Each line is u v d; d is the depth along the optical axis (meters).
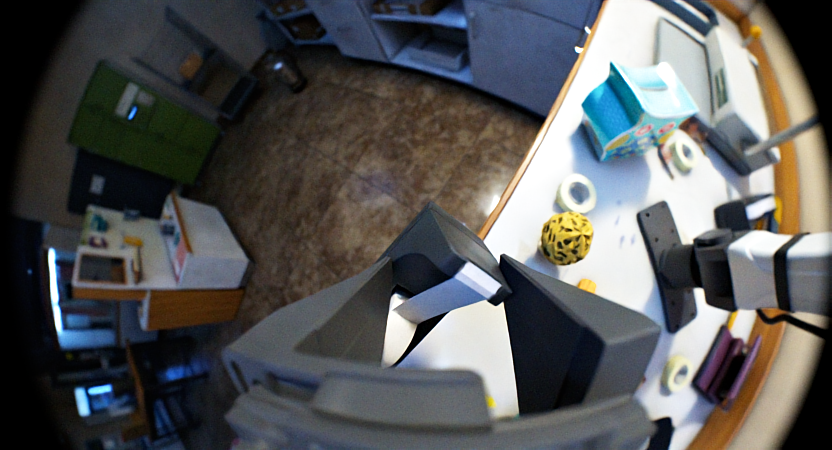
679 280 0.173
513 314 0.087
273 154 1.720
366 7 0.939
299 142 1.642
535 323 0.066
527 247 0.276
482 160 1.225
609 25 0.273
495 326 0.272
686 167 0.203
